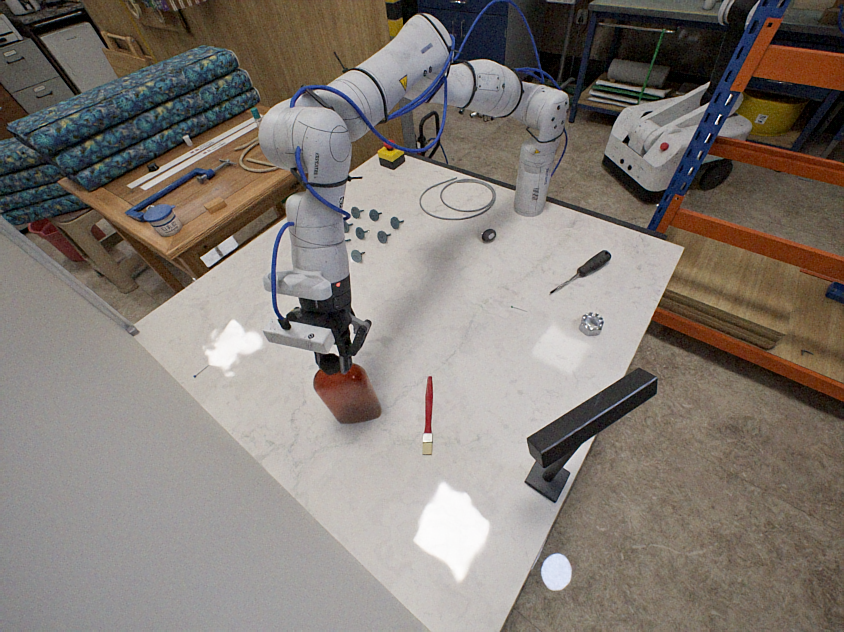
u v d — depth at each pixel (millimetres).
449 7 2820
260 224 2363
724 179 2191
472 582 558
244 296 967
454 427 708
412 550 589
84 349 390
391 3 1260
